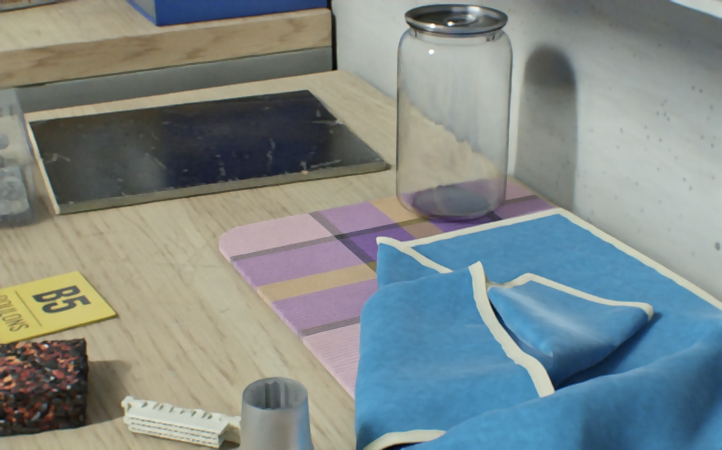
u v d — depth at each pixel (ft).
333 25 3.445
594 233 2.342
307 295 2.120
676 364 1.758
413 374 1.782
